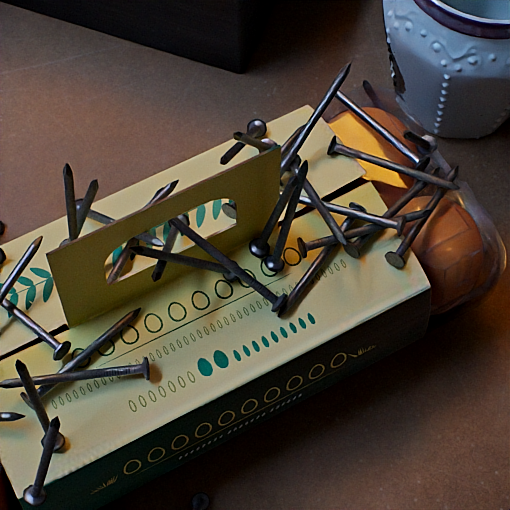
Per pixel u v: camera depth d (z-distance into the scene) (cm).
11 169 51.5
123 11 53.0
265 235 40.5
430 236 43.0
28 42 54.8
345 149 43.1
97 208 43.1
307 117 44.8
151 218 37.2
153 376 39.8
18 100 53.2
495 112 49.7
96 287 38.9
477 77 46.5
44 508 39.1
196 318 40.7
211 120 52.8
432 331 48.1
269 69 54.2
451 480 45.2
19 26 55.2
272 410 42.5
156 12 52.2
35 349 39.8
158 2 51.5
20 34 55.0
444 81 47.3
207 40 52.6
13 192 51.0
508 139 52.6
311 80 53.9
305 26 55.4
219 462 45.4
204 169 43.9
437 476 45.3
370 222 42.4
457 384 47.1
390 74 54.2
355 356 42.6
